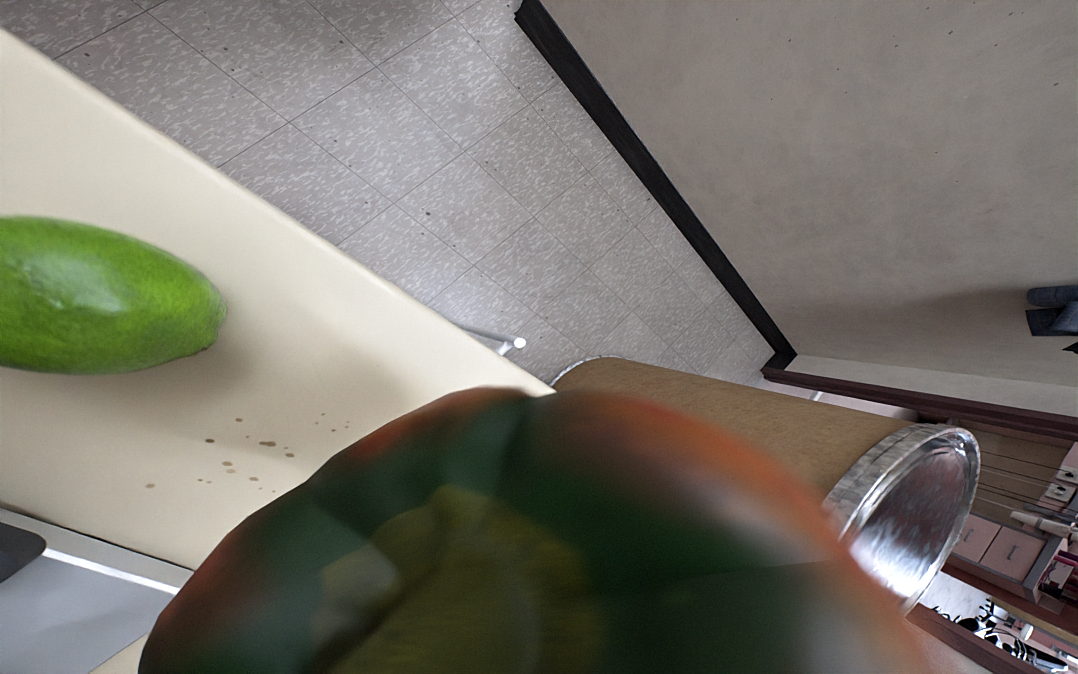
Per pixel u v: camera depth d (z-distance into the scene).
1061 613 1.824
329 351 0.150
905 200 0.827
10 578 0.114
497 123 0.992
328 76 0.814
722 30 0.729
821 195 0.929
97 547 0.128
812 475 0.512
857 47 0.641
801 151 0.857
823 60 0.683
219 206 0.125
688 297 1.454
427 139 0.927
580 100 1.072
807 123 0.796
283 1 0.755
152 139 0.115
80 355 0.085
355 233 0.904
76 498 0.126
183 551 0.144
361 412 0.161
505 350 0.302
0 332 0.076
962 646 0.802
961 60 0.586
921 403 1.264
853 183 0.857
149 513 0.136
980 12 0.533
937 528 0.620
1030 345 0.984
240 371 0.139
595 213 1.186
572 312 1.232
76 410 0.121
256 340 0.139
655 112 0.979
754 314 1.605
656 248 1.328
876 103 0.697
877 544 0.508
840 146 0.800
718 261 1.407
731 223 1.191
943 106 0.648
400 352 0.163
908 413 2.717
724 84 0.818
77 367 0.088
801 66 0.710
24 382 0.115
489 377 0.184
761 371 1.773
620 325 1.335
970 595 5.258
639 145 1.108
